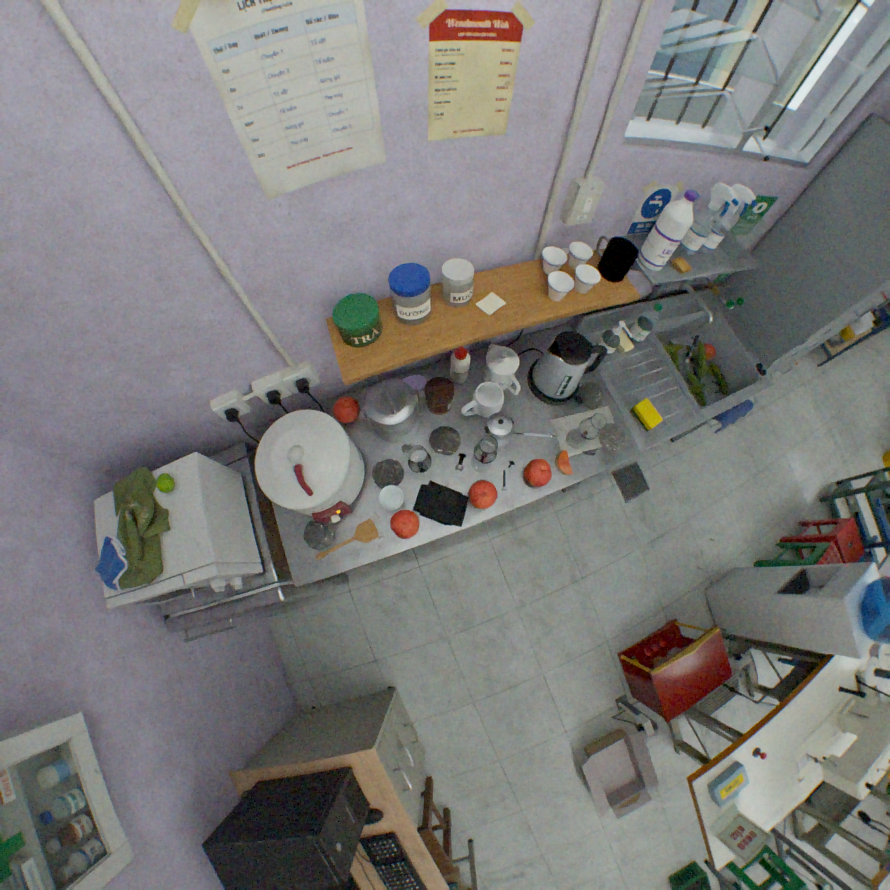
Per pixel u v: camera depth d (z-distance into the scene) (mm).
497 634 1689
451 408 1120
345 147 421
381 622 1704
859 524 1682
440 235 674
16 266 293
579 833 1306
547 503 1888
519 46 324
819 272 822
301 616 1701
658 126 578
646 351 1209
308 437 840
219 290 573
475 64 343
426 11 257
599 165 583
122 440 815
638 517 1862
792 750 804
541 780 1432
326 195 492
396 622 1705
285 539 1000
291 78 292
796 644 1051
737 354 1270
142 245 405
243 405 908
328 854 518
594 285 728
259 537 1000
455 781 1439
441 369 1164
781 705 889
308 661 1631
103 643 667
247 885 467
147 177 319
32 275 321
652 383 1166
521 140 496
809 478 1924
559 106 436
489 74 363
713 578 1746
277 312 701
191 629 1077
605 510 1876
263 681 1368
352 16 243
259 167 395
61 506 688
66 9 117
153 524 727
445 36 295
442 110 408
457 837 1321
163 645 898
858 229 621
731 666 1343
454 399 1133
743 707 1487
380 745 996
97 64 168
